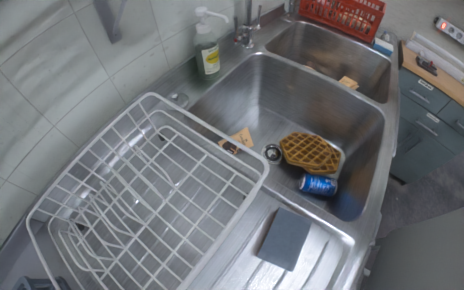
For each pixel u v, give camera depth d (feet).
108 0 0.791
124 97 1.281
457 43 1.994
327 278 0.895
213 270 0.943
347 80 2.491
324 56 2.815
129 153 1.351
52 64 0.715
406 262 0.993
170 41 1.370
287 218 1.003
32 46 0.574
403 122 2.985
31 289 0.511
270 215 1.119
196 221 1.098
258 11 1.897
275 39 2.302
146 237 1.029
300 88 2.060
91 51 0.885
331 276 0.899
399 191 4.012
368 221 1.044
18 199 0.765
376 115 1.641
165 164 1.305
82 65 0.880
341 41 2.458
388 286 0.999
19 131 0.679
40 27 0.562
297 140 2.219
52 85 0.769
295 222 0.989
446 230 0.792
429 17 2.108
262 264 0.955
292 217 1.005
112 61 1.046
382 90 2.009
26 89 0.640
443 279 0.598
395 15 2.541
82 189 1.154
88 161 1.204
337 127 2.102
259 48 2.074
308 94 2.049
